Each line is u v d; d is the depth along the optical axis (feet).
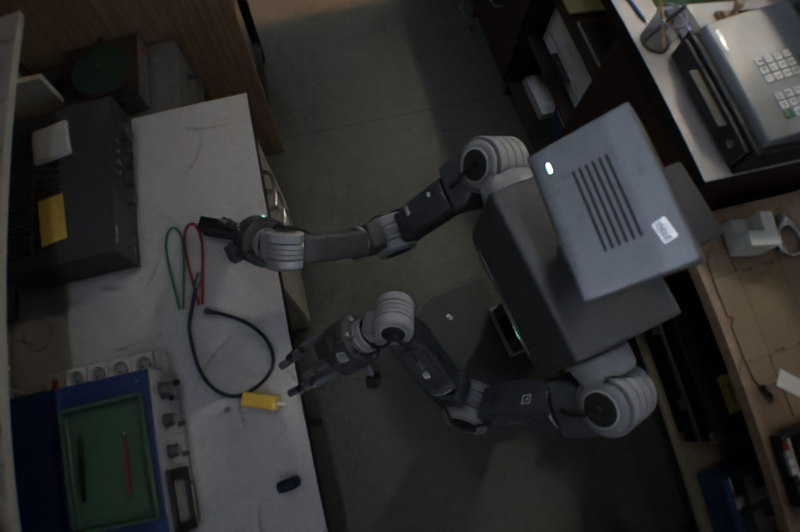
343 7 7.904
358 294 6.412
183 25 4.492
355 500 5.647
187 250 3.790
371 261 6.557
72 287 3.675
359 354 2.735
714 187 3.832
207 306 3.658
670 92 3.779
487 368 5.314
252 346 3.574
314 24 7.779
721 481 4.507
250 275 3.740
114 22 4.215
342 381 6.065
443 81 7.481
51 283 3.572
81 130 3.633
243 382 3.493
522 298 2.579
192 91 4.894
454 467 5.786
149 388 2.988
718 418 4.568
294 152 7.040
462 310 5.507
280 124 7.179
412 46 7.677
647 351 5.440
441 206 3.073
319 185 6.887
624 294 2.318
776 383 3.564
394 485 5.709
